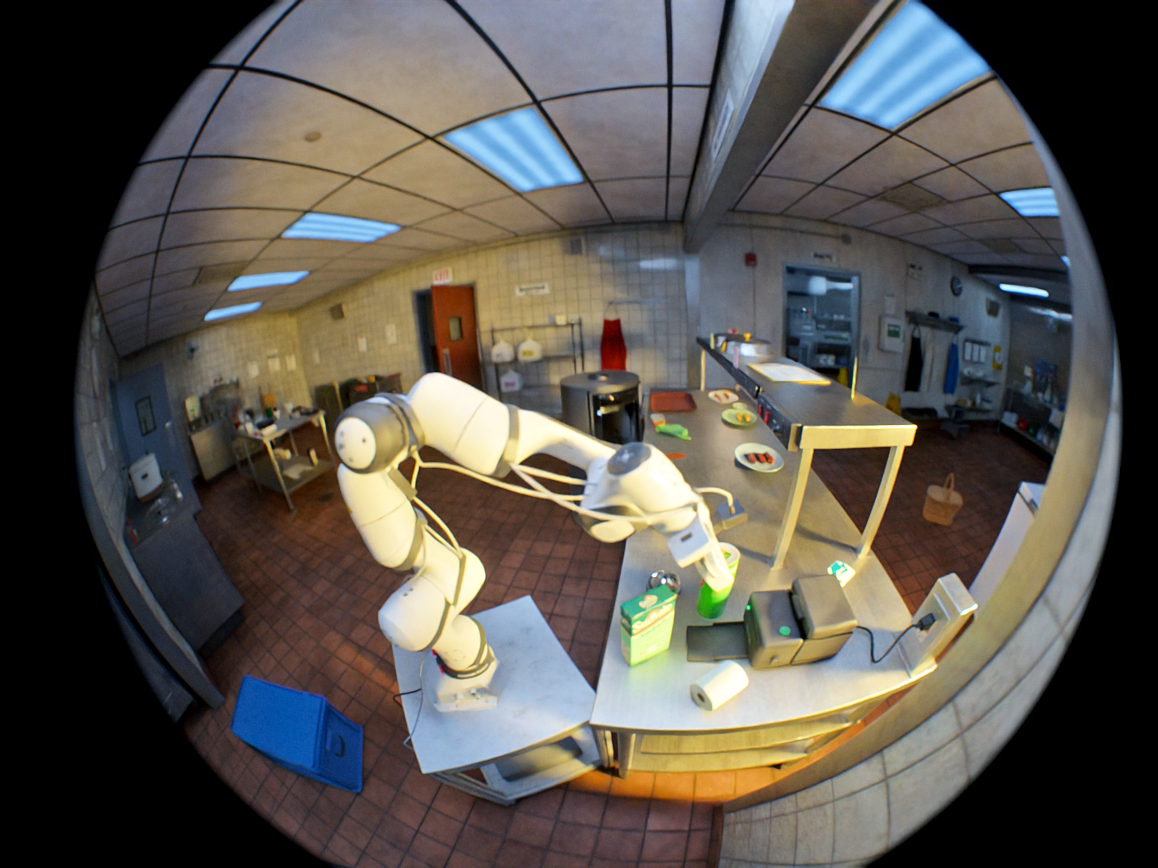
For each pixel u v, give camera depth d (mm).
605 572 1910
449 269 3961
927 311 2864
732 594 663
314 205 1341
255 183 711
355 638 1228
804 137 1279
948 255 2416
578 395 2034
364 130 847
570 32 561
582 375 2349
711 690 389
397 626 394
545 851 339
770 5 201
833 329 7153
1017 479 1488
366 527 421
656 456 456
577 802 585
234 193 642
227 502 2232
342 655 1085
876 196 1765
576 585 1811
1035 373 1681
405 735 764
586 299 3844
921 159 878
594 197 2538
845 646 434
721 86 780
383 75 537
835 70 554
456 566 528
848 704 305
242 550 1589
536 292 3915
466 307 3953
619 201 2676
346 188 1335
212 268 1185
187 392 2286
